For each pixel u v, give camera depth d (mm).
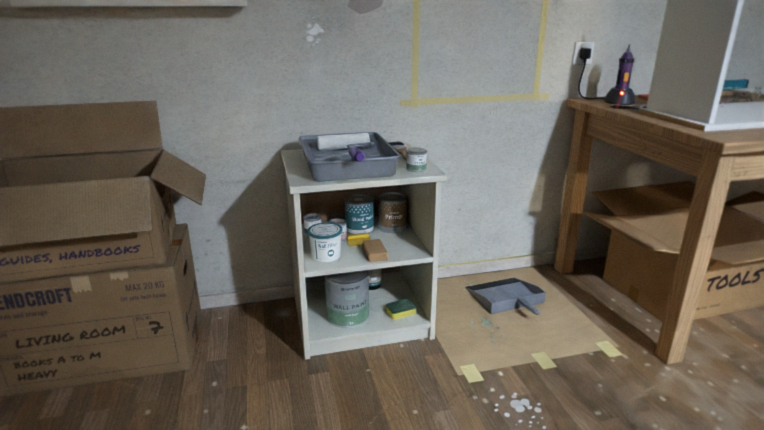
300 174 1564
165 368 1629
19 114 1574
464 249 2202
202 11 1623
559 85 2029
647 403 1513
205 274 1949
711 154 1438
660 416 1465
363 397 1537
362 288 1720
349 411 1484
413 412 1480
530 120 2054
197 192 1558
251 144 1813
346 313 1728
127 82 1644
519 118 2038
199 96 1713
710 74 1476
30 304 1454
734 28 1399
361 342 1749
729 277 1888
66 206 1347
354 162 1492
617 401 1521
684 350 1671
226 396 1541
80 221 1344
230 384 1589
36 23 1526
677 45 1580
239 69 1713
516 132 2058
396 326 1758
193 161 1785
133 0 1480
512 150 2083
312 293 1960
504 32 1894
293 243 1740
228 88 1726
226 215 1885
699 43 1502
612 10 1968
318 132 1857
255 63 1718
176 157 1709
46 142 1605
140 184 1404
